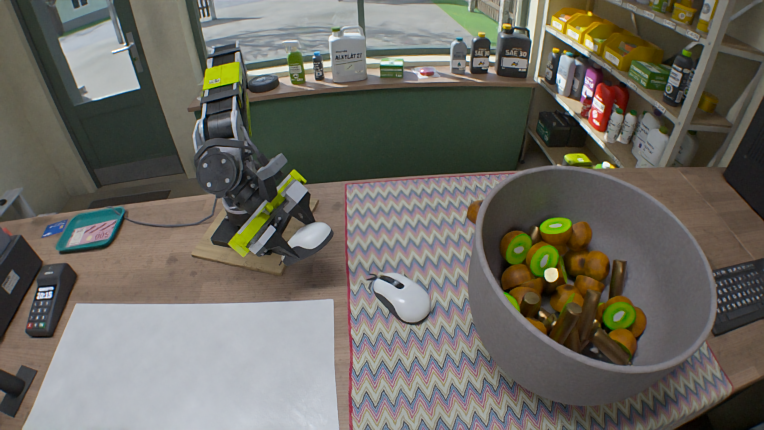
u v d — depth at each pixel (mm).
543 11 1862
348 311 613
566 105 1764
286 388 513
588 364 315
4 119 1722
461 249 704
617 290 541
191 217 802
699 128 981
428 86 1929
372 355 553
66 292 621
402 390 509
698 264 405
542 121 2111
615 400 362
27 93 1816
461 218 766
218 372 529
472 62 1956
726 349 480
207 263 699
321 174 2320
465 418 470
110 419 451
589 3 1780
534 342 353
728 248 656
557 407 466
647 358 441
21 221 832
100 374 508
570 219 611
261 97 1891
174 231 770
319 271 679
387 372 531
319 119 2054
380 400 498
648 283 518
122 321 592
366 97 1984
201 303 628
